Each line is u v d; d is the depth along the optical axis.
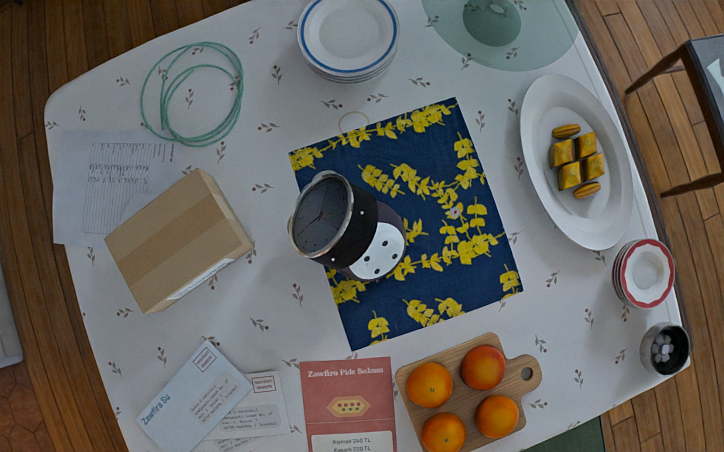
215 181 0.849
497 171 0.848
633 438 1.511
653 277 0.788
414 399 0.781
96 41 1.683
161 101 0.868
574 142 0.841
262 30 0.880
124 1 1.696
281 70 0.872
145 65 0.879
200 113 0.869
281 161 0.857
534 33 0.871
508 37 0.871
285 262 0.841
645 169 0.878
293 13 0.881
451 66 0.867
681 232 1.574
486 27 0.873
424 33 0.874
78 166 0.866
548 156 0.840
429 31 0.874
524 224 0.839
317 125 0.861
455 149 0.852
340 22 0.830
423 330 0.827
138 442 0.817
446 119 0.857
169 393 0.819
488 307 0.828
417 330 0.827
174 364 0.830
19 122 1.662
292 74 0.871
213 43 0.875
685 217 1.578
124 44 1.677
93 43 1.682
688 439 1.500
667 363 0.788
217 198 0.782
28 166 1.644
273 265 0.841
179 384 0.820
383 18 0.822
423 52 0.870
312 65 0.825
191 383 0.820
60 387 1.565
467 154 0.851
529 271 0.832
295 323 0.832
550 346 0.819
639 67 1.632
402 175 0.850
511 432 0.793
